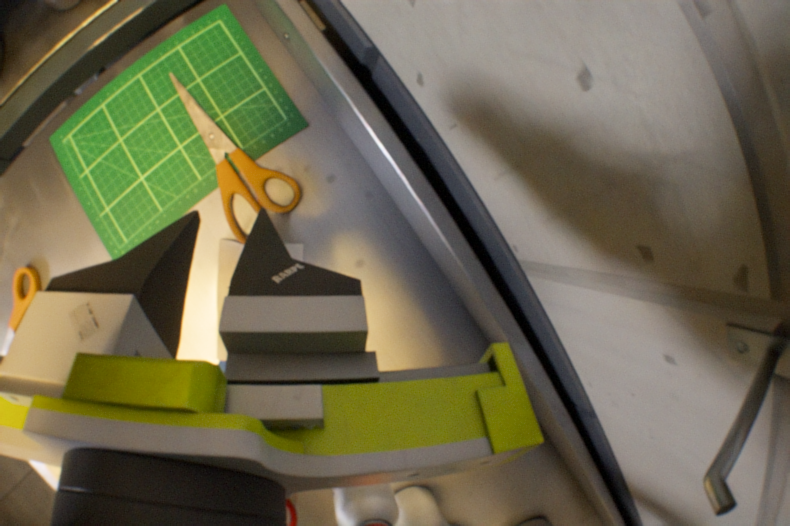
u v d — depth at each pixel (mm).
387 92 260
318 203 324
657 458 229
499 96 156
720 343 115
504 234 255
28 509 905
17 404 53
